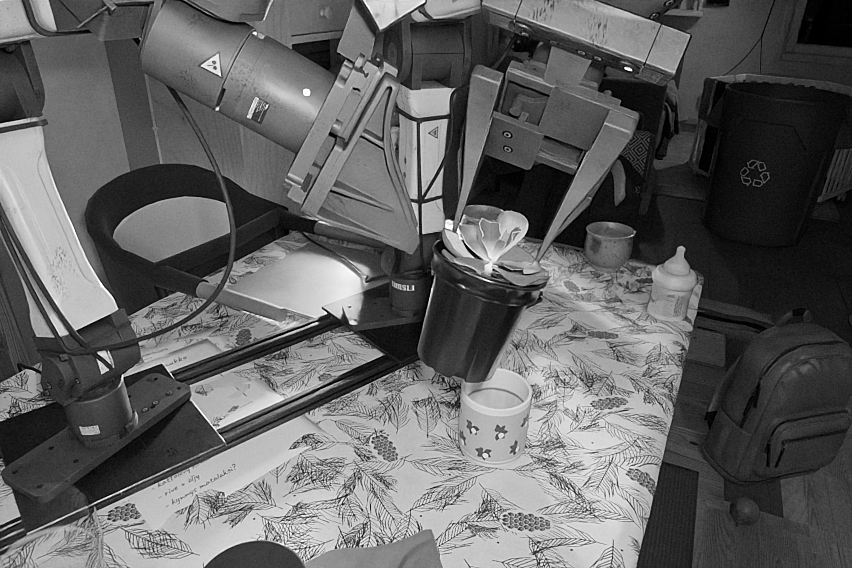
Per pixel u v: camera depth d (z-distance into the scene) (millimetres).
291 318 940
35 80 525
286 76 353
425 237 823
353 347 871
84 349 536
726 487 1641
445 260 420
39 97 533
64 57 1470
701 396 2009
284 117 359
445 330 437
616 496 621
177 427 667
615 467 660
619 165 1476
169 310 945
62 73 1474
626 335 916
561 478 648
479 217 1214
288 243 1192
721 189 3240
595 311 982
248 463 657
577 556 555
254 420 691
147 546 556
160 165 1232
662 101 3869
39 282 488
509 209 3618
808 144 2888
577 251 1199
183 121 1552
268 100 353
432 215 798
